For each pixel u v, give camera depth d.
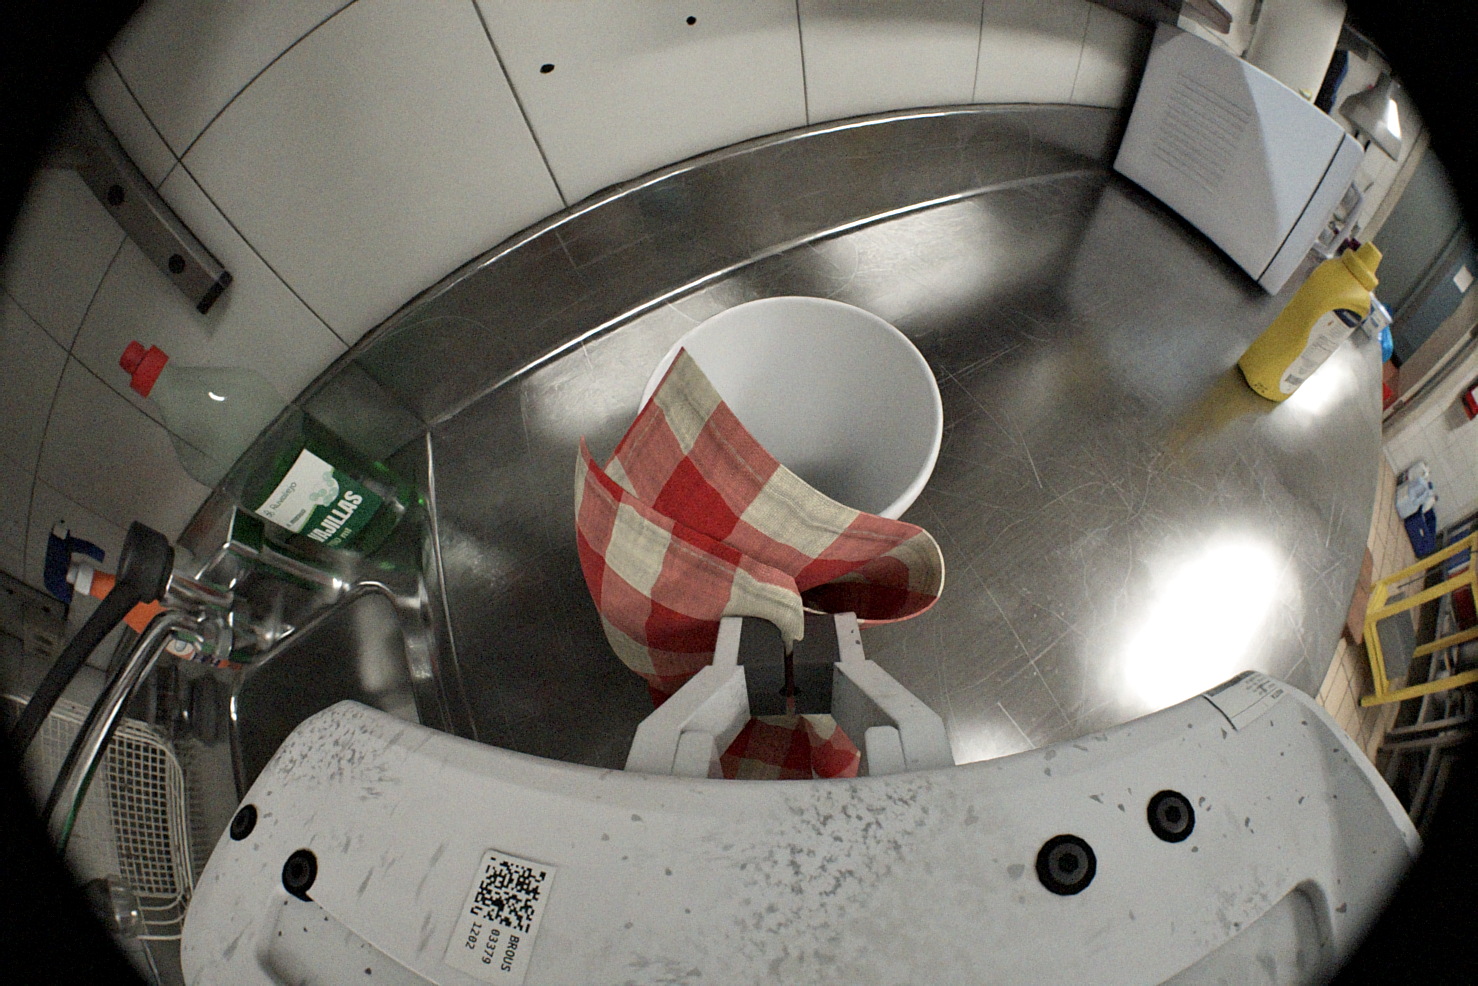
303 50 0.074
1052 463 0.228
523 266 0.261
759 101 0.241
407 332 0.248
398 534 0.289
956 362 0.272
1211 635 0.157
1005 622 0.195
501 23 0.130
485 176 0.207
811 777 0.176
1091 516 0.209
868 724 0.070
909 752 0.056
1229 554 0.173
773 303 0.132
